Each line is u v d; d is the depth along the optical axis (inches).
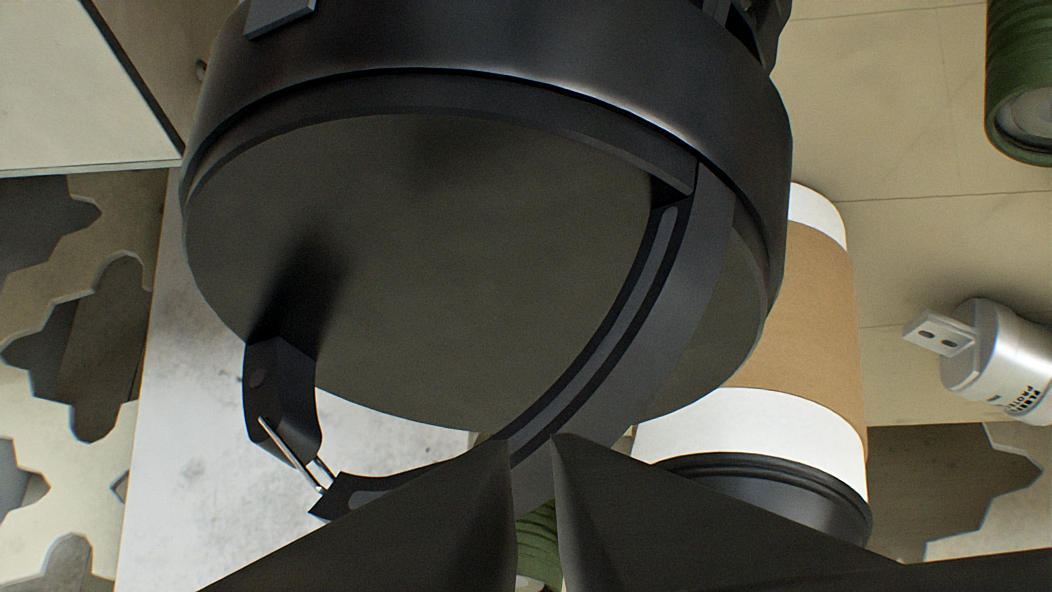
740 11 13.20
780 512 21.32
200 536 35.45
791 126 23.08
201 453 35.98
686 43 12.22
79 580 40.49
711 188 12.09
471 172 12.03
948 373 25.12
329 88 11.90
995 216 23.95
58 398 43.07
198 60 28.21
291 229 12.74
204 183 12.47
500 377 13.86
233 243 12.95
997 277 24.93
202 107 12.77
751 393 21.95
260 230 12.79
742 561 5.19
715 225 12.05
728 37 12.52
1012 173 23.27
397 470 34.81
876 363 26.80
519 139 11.72
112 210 39.27
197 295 37.07
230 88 12.40
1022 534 31.98
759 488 21.38
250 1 12.76
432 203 12.33
